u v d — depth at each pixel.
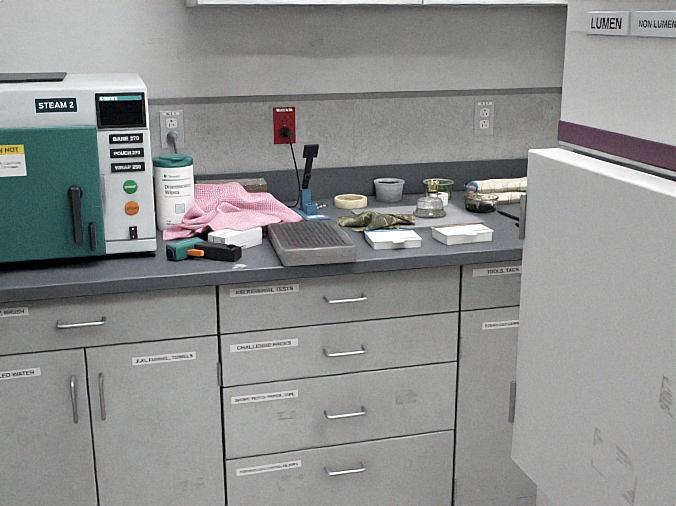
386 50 2.678
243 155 2.645
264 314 2.067
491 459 2.350
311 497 2.233
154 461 2.091
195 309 2.018
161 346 2.020
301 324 2.099
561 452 1.039
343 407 2.189
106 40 2.457
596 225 0.926
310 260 2.004
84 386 1.996
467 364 2.251
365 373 2.180
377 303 2.138
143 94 1.968
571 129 1.050
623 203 0.874
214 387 2.082
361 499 2.274
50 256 1.961
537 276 1.067
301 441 2.182
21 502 2.030
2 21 2.374
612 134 0.965
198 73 2.548
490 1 2.379
